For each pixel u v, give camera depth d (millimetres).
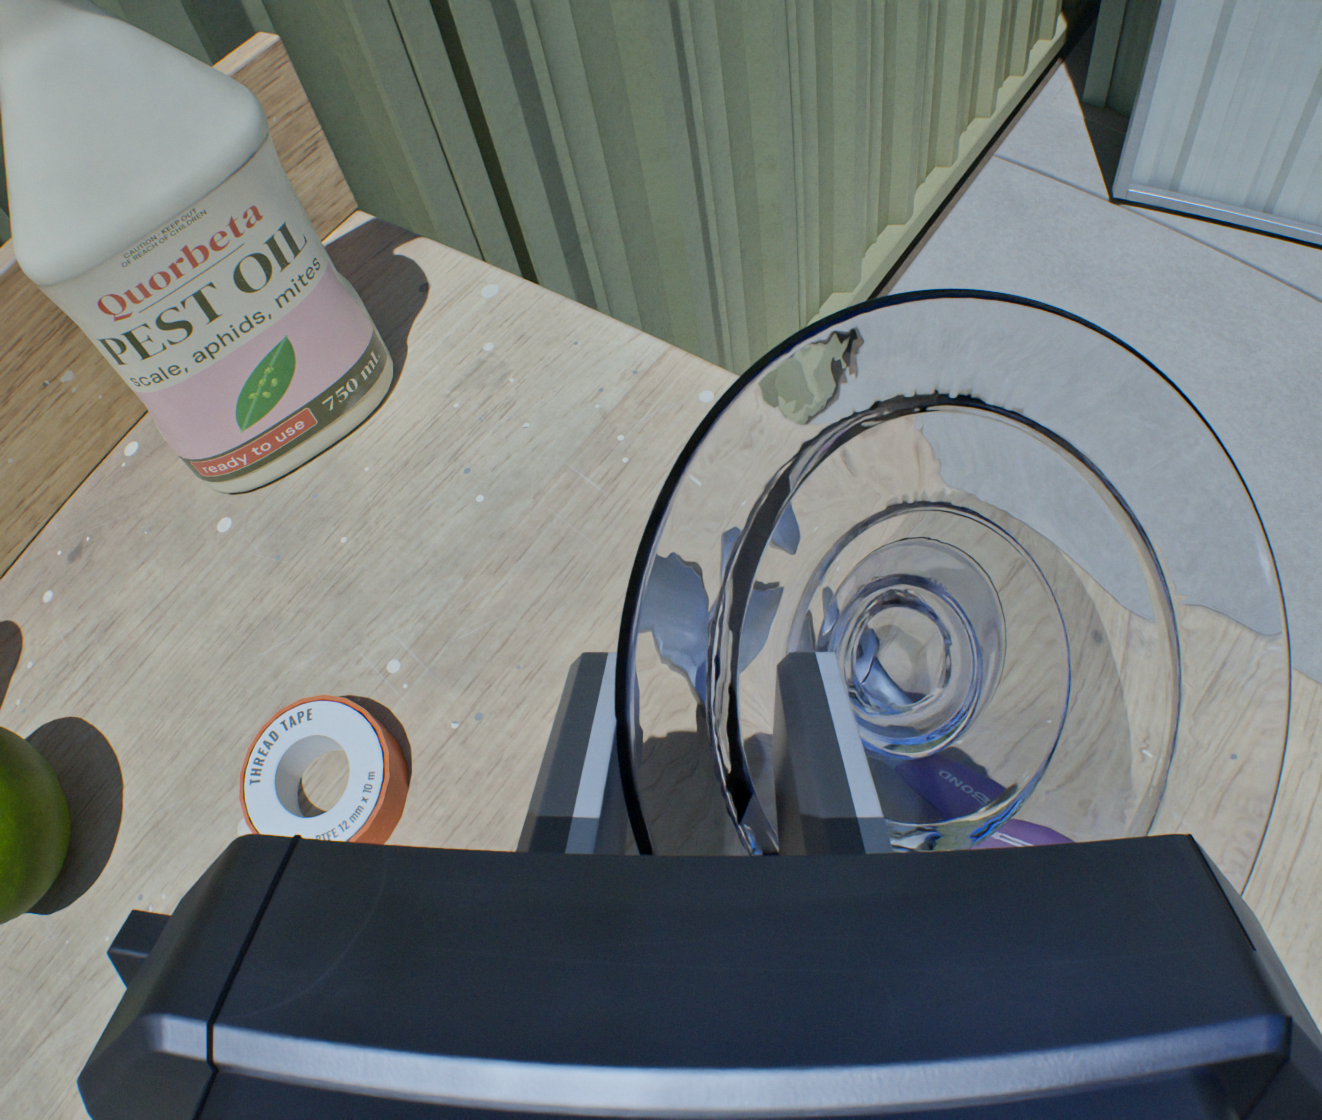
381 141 564
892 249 1427
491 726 275
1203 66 1264
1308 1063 57
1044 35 1688
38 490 334
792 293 1199
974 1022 59
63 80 196
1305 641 1089
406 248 392
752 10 830
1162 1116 52
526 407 334
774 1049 59
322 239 405
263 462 322
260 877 73
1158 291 1423
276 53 331
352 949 67
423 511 318
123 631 311
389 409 344
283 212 266
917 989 63
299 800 270
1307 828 221
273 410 307
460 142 592
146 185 224
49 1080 230
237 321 275
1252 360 1328
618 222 842
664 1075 57
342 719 265
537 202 704
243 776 260
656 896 73
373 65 500
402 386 349
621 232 855
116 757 285
